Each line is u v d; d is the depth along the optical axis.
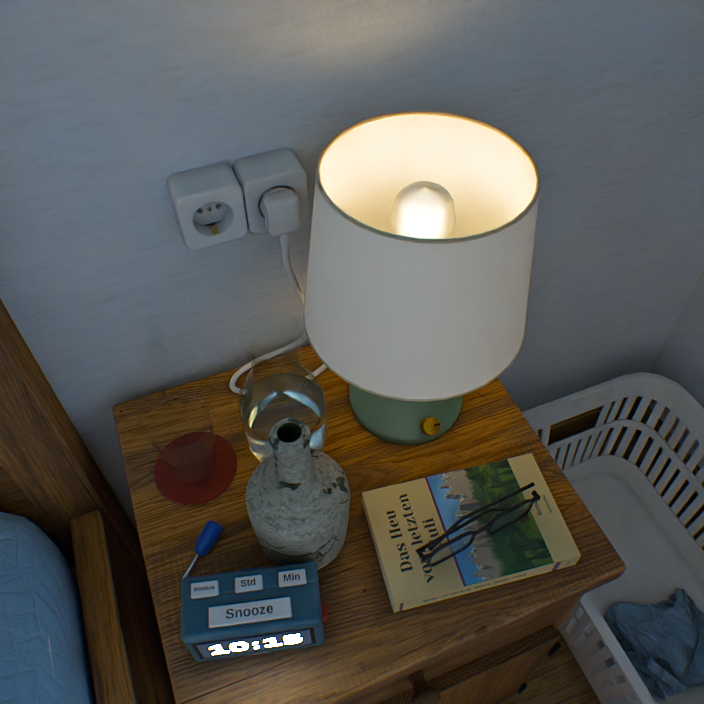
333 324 0.583
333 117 0.641
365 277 0.522
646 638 1.081
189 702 0.570
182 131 0.591
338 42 0.586
